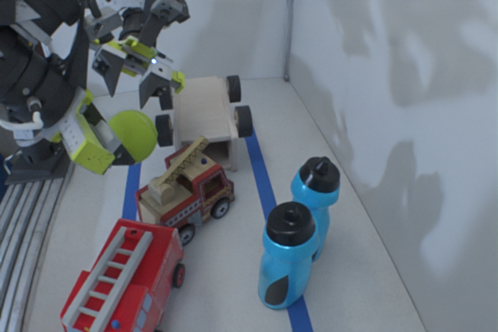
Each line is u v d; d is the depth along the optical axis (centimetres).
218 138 64.1
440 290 41.7
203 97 74.5
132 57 43.1
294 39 99.9
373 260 56.5
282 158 79.3
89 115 33.3
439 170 41.0
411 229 49.4
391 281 52.8
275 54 108.8
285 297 44.9
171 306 49.7
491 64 28.4
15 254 52.1
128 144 32.6
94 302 36.1
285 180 73.3
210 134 64.2
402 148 50.1
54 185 65.7
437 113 39.9
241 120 65.1
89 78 101.0
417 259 47.9
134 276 41.6
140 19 45.1
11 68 19.7
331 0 67.3
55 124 25.4
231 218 64.7
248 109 66.0
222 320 48.2
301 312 49.2
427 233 44.9
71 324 31.7
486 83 29.8
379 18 49.8
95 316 33.1
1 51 18.2
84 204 66.8
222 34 100.2
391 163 54.1
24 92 21.5
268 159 79.0
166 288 46.3
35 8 18.6
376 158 59.4
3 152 161.8
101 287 37.9
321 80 82.5
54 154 71.2
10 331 39.3
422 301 46.4
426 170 44.1
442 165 40.2
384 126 54.9
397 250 54.3
